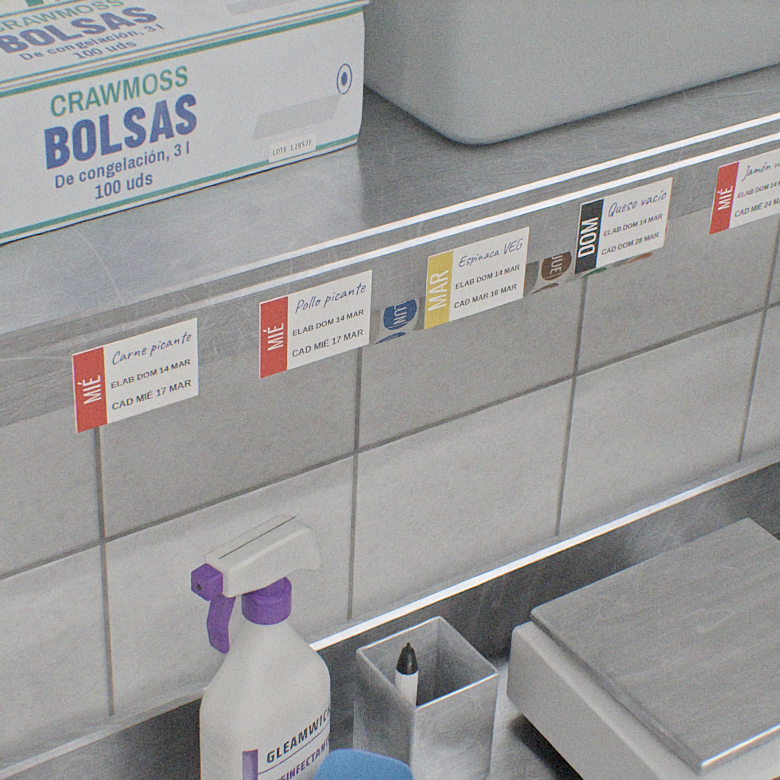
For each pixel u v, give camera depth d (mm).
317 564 1194
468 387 1368
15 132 805
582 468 1491
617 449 1505
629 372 1467
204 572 1126
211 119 865
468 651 1347
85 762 1273
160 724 1298
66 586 1236
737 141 969
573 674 1346
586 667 1330
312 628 1397
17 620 1225
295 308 848
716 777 1265
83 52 824
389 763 1247
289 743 1221
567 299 1383
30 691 1263
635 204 946
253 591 1174
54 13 860
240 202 872
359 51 900
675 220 1410
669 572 1415
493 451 1418
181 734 1315
